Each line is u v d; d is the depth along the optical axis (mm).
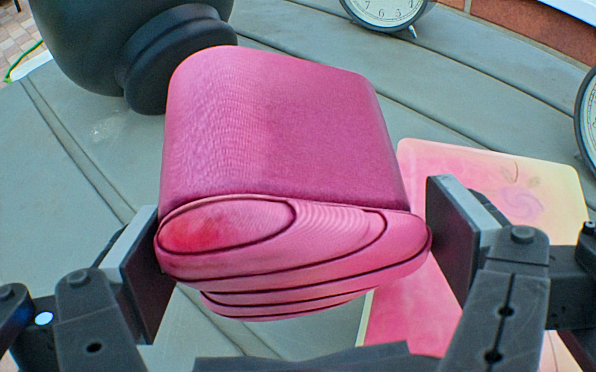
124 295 85
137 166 277
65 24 234
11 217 247
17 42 2021
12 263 219
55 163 286
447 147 199
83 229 238
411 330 132
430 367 50
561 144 273
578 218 160
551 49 496
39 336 71
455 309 135
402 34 403
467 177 181
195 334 189
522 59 366
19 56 1850
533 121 294
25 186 269
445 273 104
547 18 474
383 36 397
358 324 190
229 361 57
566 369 111
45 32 253
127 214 254
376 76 342
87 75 266
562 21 458
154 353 181
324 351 181
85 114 330
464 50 376
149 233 102
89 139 304
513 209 165
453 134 294
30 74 405
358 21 395
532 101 313
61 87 371
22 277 212
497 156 193
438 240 109
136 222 105
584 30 438
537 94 324
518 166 185
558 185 174
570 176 180
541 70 352
